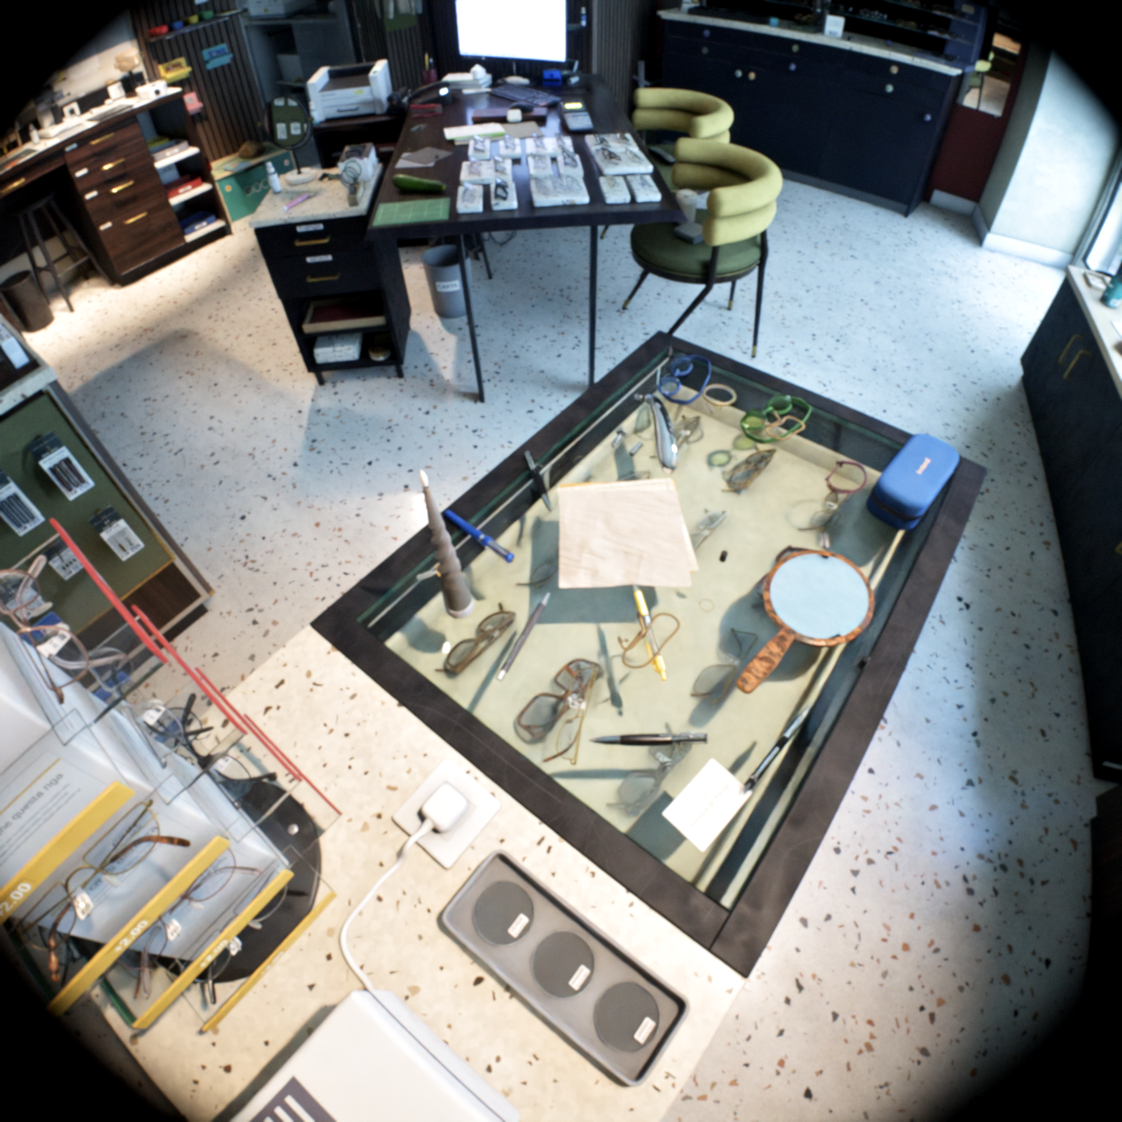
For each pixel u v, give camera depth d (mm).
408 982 533
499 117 2490
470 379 2554
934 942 1242
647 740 667
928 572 817
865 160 3530
